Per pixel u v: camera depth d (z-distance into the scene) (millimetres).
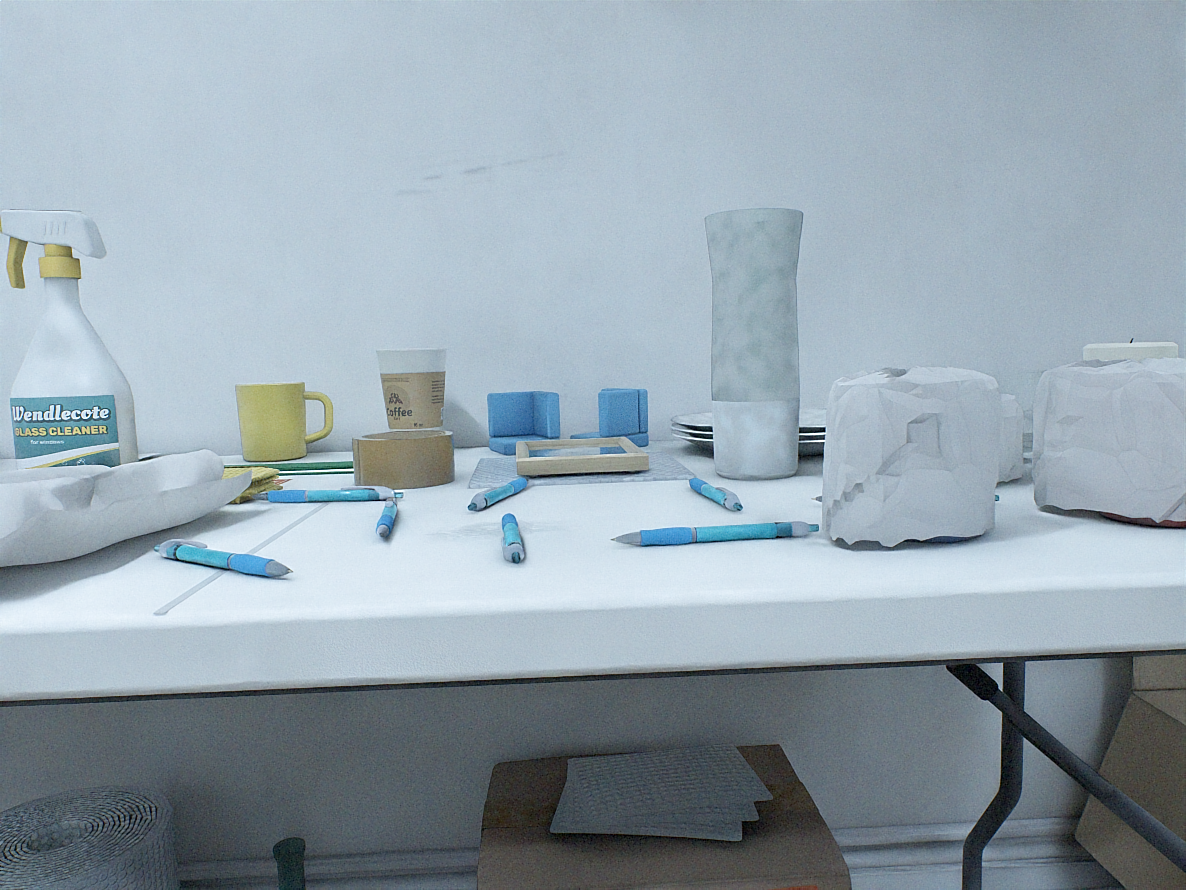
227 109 1178
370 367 1224
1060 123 1226
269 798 1286
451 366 1228
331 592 487
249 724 1273
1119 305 1258
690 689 1295
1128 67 1222
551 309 1225
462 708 1283
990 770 1329
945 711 1315
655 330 1234
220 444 1227
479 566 536
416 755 1288
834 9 1196
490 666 464
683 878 936
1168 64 1223
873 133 1217
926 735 1318
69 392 802
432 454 859
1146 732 1213
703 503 726
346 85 1181
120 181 1182
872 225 1231
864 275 1238
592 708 1292
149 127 1176
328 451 1234
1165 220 1247
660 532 574
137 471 682
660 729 1300
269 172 1189
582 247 1218
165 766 1274
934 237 1236
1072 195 1238
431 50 1180
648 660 468
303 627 458
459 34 1180
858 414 535
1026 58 1214
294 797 1288
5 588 517
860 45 1203
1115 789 894
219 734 1273
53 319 804
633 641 466
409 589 489
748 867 952
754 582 482
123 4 1158
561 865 970
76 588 513
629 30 1188
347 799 1291
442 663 463
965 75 1213
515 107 1193
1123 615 476
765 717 1304
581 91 1194
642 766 1122
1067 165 1233
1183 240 1252
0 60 1159
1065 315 1256
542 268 1218
